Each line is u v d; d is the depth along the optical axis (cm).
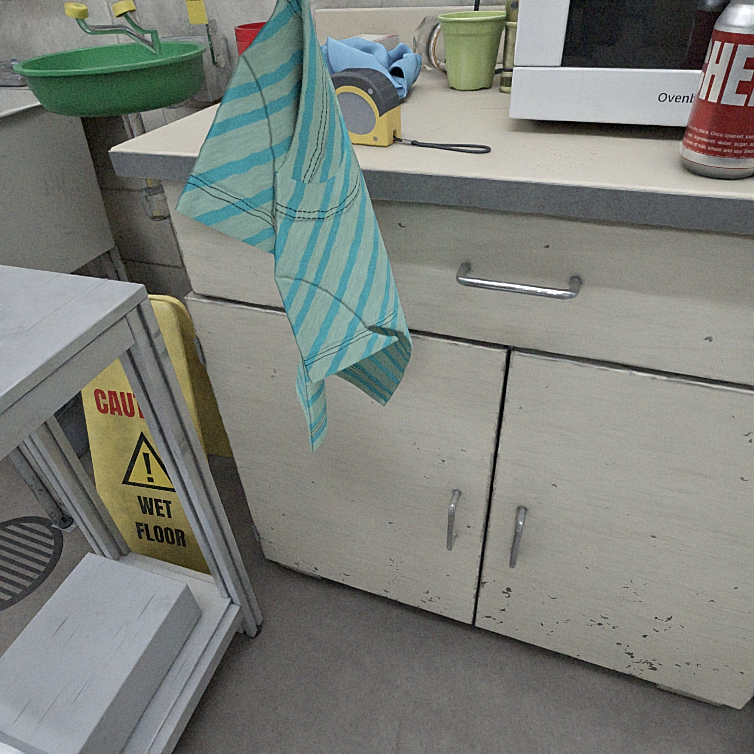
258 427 85.0
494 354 61.1
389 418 73.4
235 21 100.9
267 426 84.0
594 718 92.4
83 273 159.6
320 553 102.2
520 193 46.3
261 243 35.8
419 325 62.3
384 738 91.5
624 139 52.8
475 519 80.0
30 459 117.6
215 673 101.1
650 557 72.0
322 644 104.5
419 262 57.3
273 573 117.0
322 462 84.6
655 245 48.0
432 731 92.0
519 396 63.4
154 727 80.9
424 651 102.6
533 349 60.3
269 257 63.9
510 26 66.6
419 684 98.0
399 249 57.2
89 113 82.1
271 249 36.5
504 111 63.4
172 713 83.4
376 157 51.5
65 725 72.5
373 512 88.0
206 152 31.7
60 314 56.1
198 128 63.5
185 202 32.2
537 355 59.4
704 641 78.6
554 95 52.6
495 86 74.7
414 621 107.3
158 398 66.1
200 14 86.0
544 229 50.6
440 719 93.4
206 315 73.7
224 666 102.0
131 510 109.4
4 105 115.6
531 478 70.8
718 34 39.0
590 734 90.6
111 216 141.8
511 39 67.3
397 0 89.8
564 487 69.7
